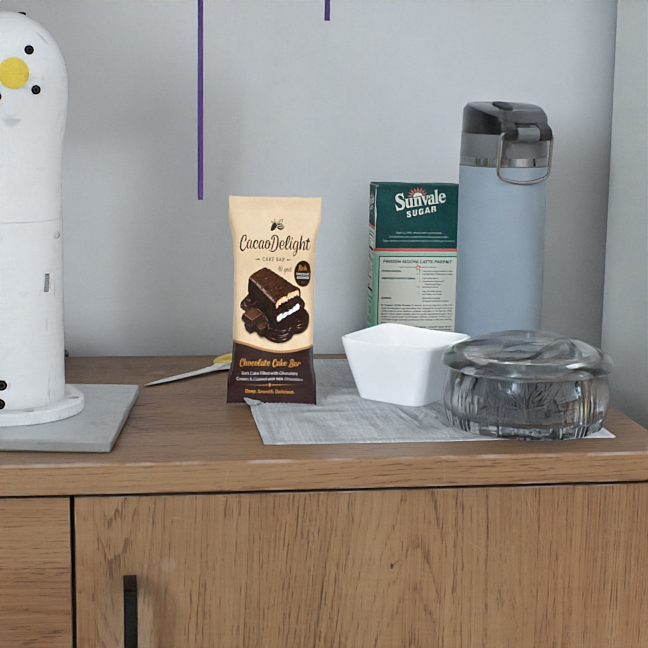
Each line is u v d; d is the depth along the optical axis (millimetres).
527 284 1274
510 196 1254
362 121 1427
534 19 1435
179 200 1414
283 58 1405
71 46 1374
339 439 1095
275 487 1042
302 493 1052
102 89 1385
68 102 1383
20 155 1062
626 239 1404
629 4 1388
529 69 1443
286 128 1418
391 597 1076
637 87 1369
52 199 1091
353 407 1203
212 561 1051
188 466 1029
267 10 1395
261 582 1059
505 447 1084
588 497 1085
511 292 1269
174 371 1341
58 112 1078
